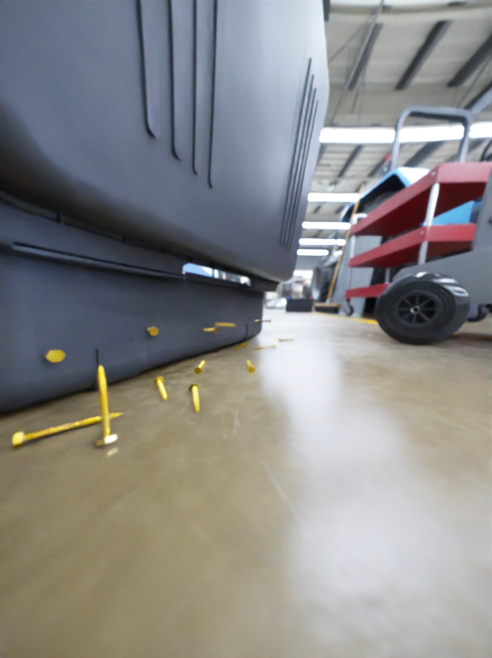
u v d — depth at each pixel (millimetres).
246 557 96
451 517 117
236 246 320
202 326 396
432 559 100
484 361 420
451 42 4992
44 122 136
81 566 97
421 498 126
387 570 94
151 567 94
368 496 124
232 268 395
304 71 393
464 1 4275
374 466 145
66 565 98
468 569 98
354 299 2306
